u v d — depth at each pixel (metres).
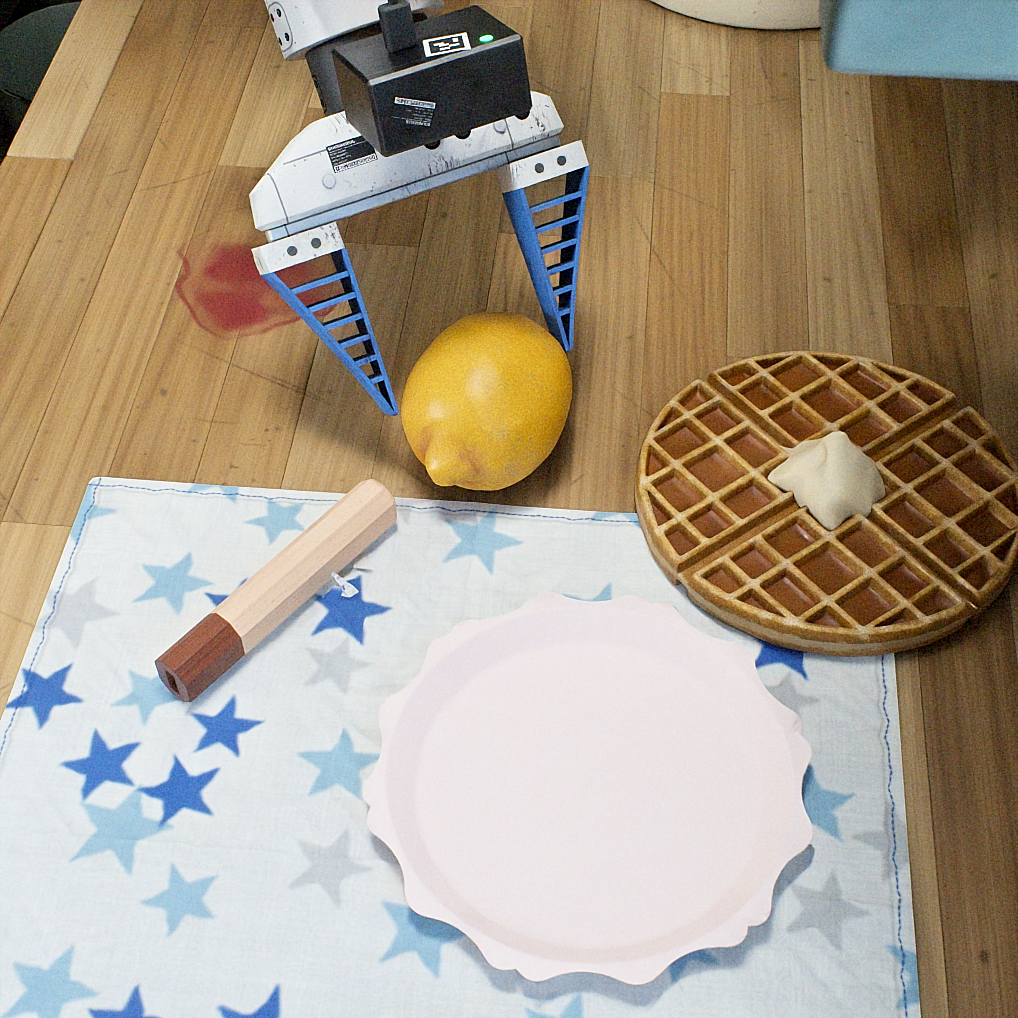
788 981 0.580
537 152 0.723
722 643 0.661
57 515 0.731
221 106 0.937
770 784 0.627
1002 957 0.586
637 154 0.903
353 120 0.637
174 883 0.608
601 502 0.732
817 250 0.847
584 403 0.774
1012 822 0.622
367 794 0.616
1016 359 0.791
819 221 0.863
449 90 0.611
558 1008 0.574
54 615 0.692
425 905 0.585
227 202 0.879
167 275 0.839
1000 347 0.797
